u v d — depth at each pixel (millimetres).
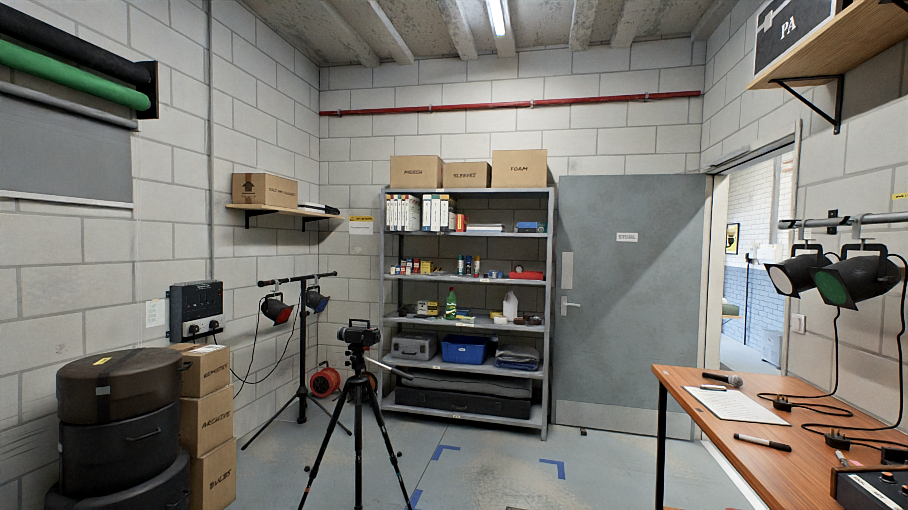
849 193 1571
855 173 1547
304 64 3487
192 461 2001
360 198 3672
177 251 2339
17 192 1626
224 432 2138
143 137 2131
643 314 3017
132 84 2012
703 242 2972
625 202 3016
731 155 2443
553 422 3185
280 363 3289
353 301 3725
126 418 1610
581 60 3215
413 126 3538
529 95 3312
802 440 1227
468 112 3427
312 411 3344
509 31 2938
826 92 1722
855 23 1268
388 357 3277
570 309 3127
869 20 1252
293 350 3454
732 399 1524
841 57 1487
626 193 3012
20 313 1668
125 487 1615
